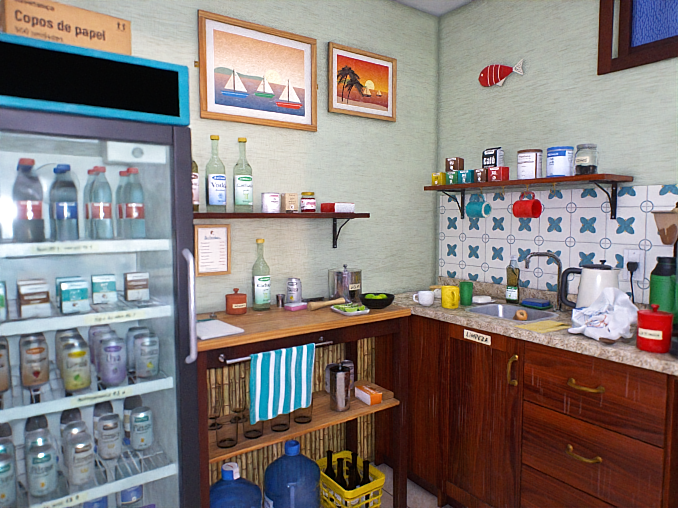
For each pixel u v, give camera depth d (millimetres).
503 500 1833
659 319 1412
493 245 2405
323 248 2277
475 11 2442
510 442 1786
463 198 2540
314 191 2229
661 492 1376
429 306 2172
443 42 2625
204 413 1525
